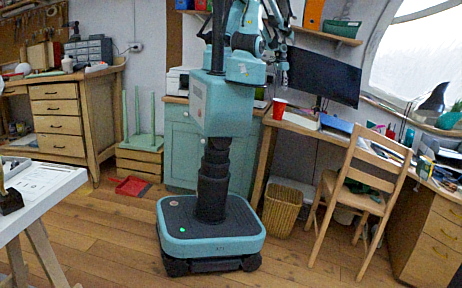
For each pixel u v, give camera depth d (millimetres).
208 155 1352
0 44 2245
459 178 1126
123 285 1600
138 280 1624
